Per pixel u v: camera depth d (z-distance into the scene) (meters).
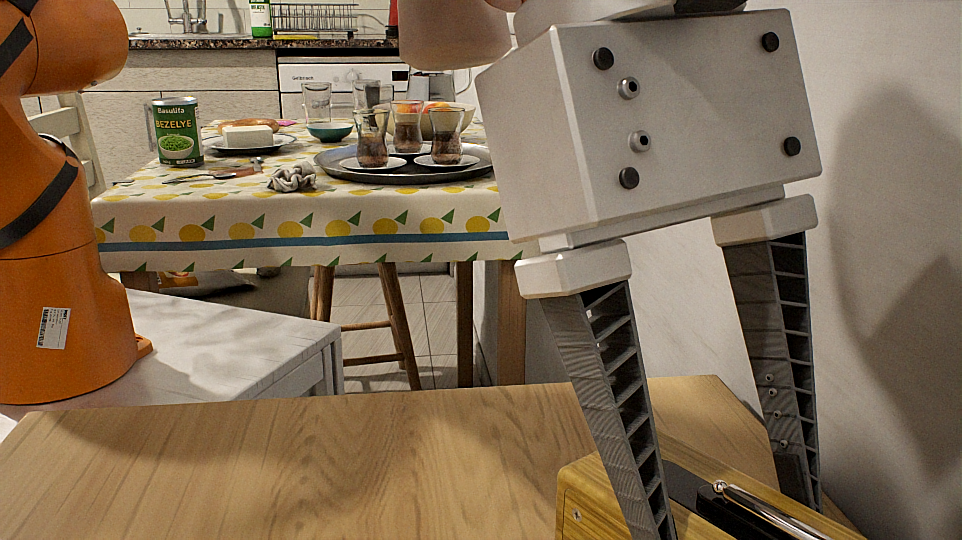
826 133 0.439
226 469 0.442
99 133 2.697
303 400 0.520
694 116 0.222
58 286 0.720
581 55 0.205
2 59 0.639
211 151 1.440
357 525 0.394
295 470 0.441
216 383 0.769
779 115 0.238
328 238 1.118
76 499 0.414
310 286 2.929
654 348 0.743
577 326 0.220
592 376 0.223
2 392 0.726
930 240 0.358
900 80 0.374
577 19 0.215
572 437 0.476
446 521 0.397
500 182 0.241
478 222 1.140
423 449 0.463
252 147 1.434
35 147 0.677
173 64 2.654
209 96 2.702
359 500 0.414
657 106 0.215
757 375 0.266
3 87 0.646
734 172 0.227
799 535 0.226
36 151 0.679
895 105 0.379
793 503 0.255
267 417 0.499
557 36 0.202
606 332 0.219
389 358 1.956
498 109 0.232
